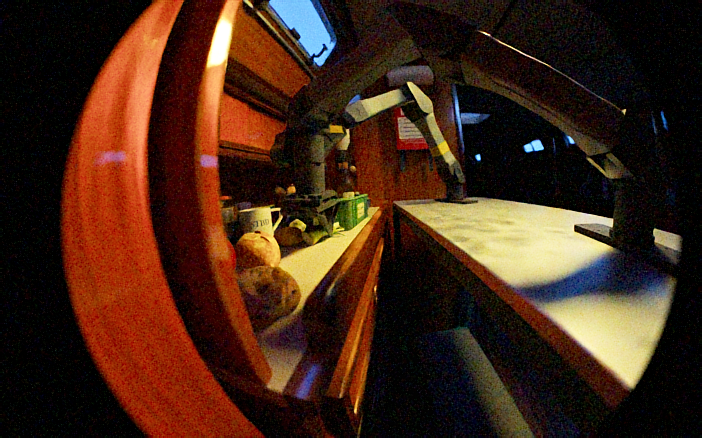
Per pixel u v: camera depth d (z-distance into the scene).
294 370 0.100
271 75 0.519
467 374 0.613
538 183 3.242
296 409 0.083
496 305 0.133
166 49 0.051
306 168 0.324
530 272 0.127
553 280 0.107
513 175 4.092
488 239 0.227
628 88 0.480
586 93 0.102
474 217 0.381
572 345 0.054
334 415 0.131
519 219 0.325
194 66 0.052
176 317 0.051
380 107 0.530
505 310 0.120
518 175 3.901
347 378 0.146
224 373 0.088
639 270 0.068
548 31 0.512
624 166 0.091
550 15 0.390
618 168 0.105
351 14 0.601
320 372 0.100
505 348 0.922
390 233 1.030
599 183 1.536
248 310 0.131
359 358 0.223
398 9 0.163
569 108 0.120
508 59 0.140
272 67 0.498
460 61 0.165
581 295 0.080
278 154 0.347
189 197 0.064
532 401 0.510
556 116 0.139
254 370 0.079
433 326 1.157
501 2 0.448
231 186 0.818
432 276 1.094
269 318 0.138
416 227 0.439
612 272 0.086
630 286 0.061
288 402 0.082
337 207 0.411
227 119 0.481
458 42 0.147
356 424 0.149
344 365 0.160
